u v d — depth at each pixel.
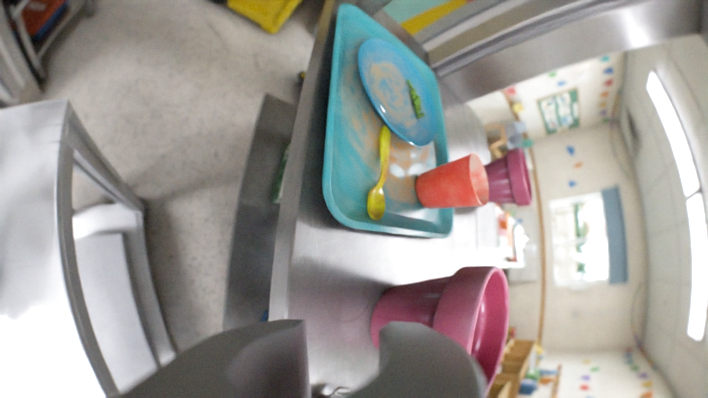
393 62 0.358
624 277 1.809
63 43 0.416
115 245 0.496
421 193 0.320
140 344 0.478
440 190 0.295
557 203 3.080
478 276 0.178
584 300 2.288
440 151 0.400
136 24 0.699
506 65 0.414
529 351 2.078
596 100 2.045
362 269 0.250
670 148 0.833
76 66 0.503
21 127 0.075
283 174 0.554
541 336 2.652
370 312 0.248
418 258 0.321
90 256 0.431
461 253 0.419
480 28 0.382
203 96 0.963
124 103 0.700
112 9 0.580
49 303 0.089
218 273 0.916
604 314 1.944
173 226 0.821
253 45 1.171
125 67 0.690
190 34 0.914
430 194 0.309
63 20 0.317
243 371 0.051
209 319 0.845
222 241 0.953
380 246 0.274
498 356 0.203
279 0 1.012
